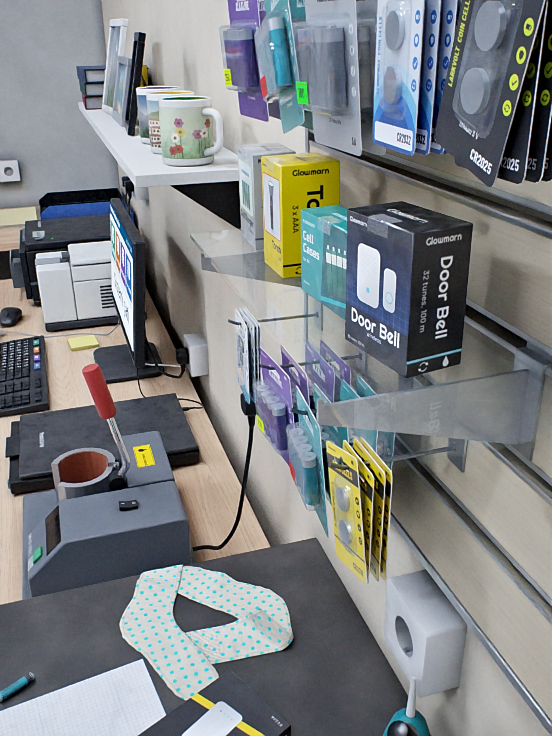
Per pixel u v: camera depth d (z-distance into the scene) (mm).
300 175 618
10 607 954
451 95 354
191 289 1829
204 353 1732
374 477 578
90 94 1933
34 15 2894
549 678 514
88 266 2100
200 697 779
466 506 594
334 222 550
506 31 307
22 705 814
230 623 920
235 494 1389
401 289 445
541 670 522
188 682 838
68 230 2395
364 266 477
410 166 606
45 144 3098
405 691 828
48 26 2925
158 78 1868
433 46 379
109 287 2144
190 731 741
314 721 792
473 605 606
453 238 436
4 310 2216
